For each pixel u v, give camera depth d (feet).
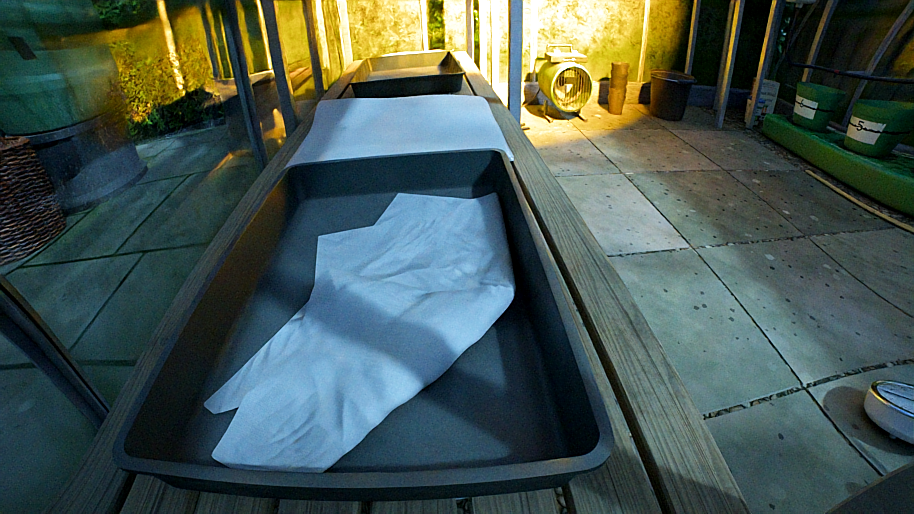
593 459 0.632
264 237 1.425
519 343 1.064
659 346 1.033
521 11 2.599
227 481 0.608
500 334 1.094
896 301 2.394
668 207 3.656
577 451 0.751
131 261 3.348
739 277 2.769
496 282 1.203
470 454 0.817
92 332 2.550
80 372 0.965
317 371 0.960
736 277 2.771
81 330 2.567
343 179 1.778
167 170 5.330
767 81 5.859
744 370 2.084
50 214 3.836
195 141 6.385
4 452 1.756
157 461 0.624
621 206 3.688
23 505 1.539
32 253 3.620
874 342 2.107
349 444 0.812
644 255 3.051
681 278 2.801
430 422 0.885
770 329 2.316
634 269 2.916
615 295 1.210
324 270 1.234
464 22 6.556
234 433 0.847
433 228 1.535
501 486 0.696
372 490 0.617
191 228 3.783
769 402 1.884
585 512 0.708
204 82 6.557
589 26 6.728
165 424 0.780
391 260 1.381
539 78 5.930
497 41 4.847
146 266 3.263
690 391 2.021
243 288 1.234
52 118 3.863
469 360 1.026
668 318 2.485
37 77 3.618
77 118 4.062
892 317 2.270
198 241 3.562
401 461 0.809
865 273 2.684
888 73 4.981
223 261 1.155
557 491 1.675
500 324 1.124
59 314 2.728
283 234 1.563
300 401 0.905
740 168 4.426
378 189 1.806
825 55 5.864
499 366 1.005
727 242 3.149
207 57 4.733
